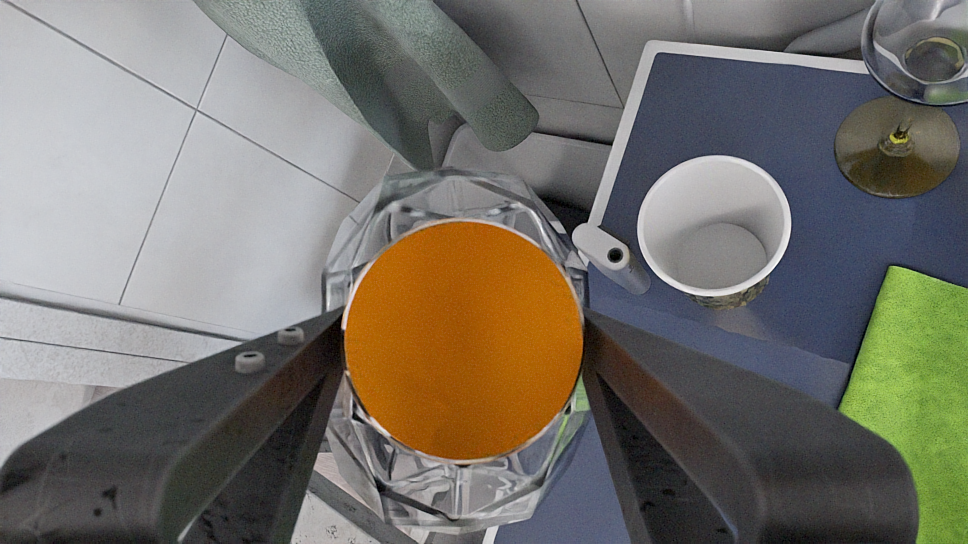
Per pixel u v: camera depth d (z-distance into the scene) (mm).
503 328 127
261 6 426
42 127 475
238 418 87
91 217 525
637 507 109
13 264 481
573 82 721
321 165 748
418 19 535
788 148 418
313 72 494
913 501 71
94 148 513
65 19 470
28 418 1654
